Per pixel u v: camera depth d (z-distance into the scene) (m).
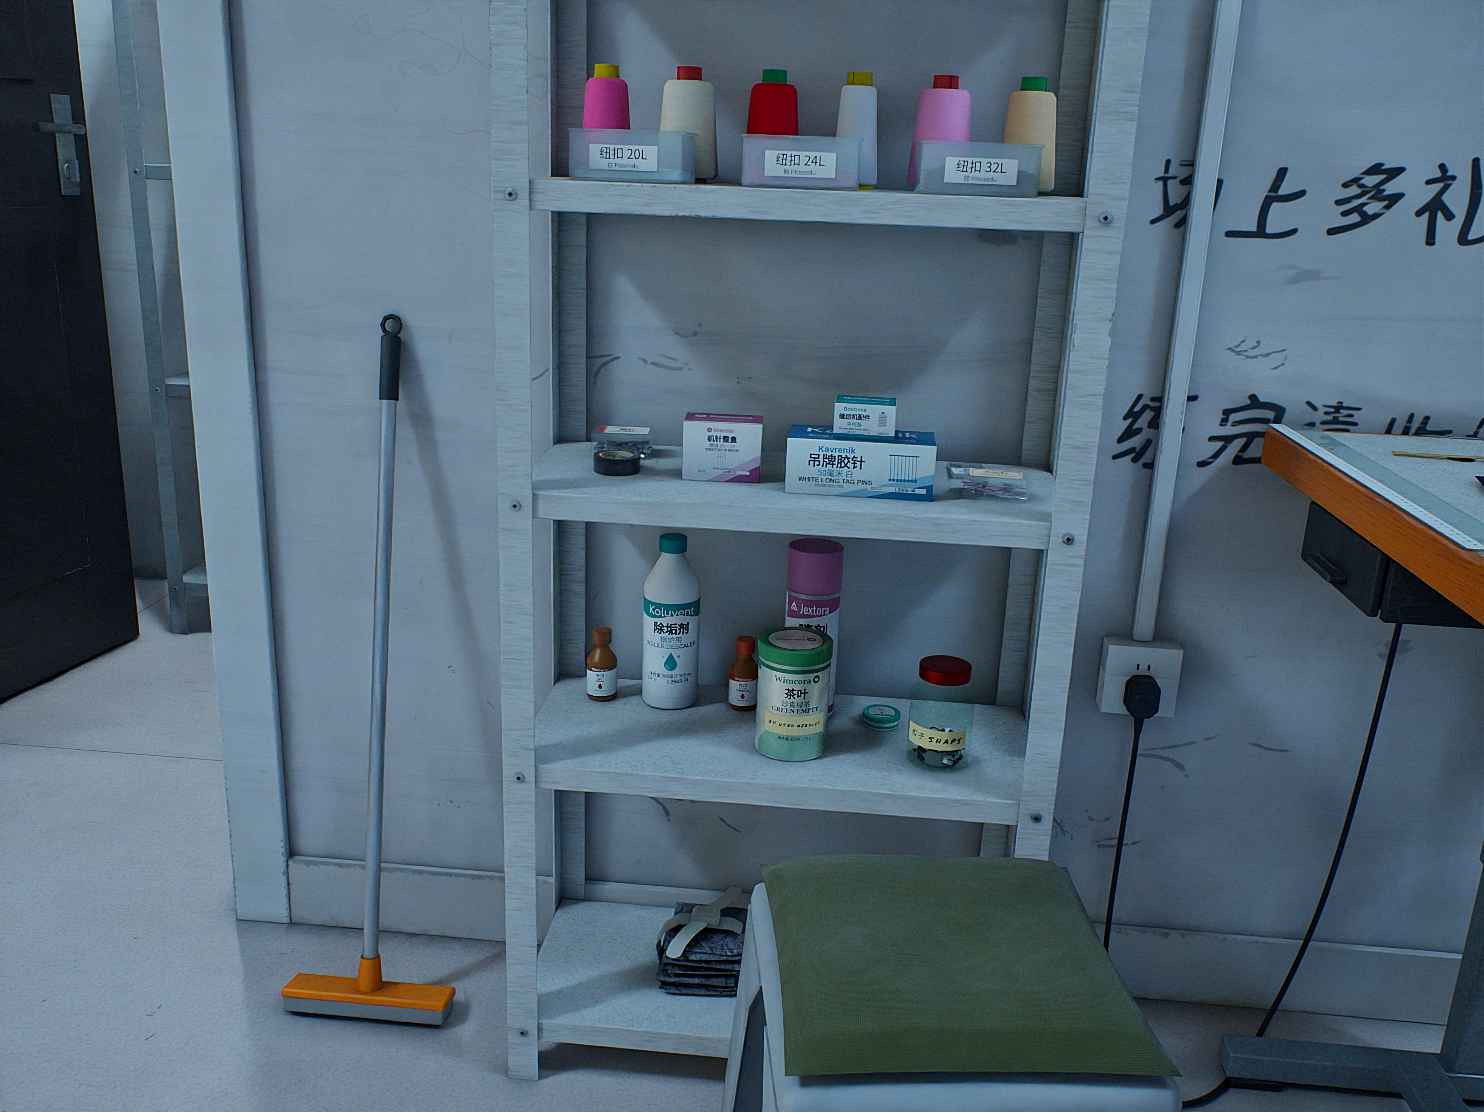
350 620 1.633
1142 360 1.447
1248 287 1.413
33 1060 1.478
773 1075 0.878
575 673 1.605
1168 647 1.510
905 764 1.396
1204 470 1.475
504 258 1.210
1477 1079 1.474
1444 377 1.421
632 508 1.272
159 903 1.793
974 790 1.343
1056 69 1.369
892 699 1.567
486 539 1.584
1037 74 1.372
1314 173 1.374
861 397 1.325
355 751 1.686
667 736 1.443
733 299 1.471
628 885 1.697
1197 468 1.475
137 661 2.627
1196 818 1.599
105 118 2.827
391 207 1.479
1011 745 1.453
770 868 1.053
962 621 1.555
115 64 2.792
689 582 1.478
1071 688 1.566
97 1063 1.477
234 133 1.462
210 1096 1.432
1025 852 1.333
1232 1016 1.636
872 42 1.379
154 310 2.579
